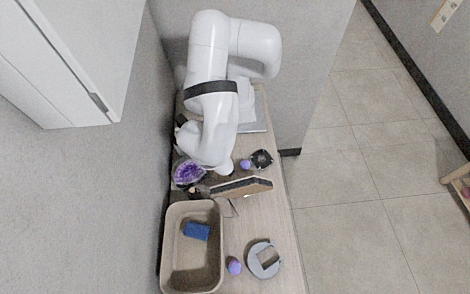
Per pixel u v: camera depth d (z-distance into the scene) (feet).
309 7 2.788
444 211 5.148
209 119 1.457
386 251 4.731
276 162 2.781
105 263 1.311
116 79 0.976
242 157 2.815
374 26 8.670
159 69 2.740
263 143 2.917
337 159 5.809
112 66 0.951
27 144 0.881
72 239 1.071
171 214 2.238
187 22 2.779
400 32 7.634
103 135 1.410
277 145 5.407
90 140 1.276
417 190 5.397
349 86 7.094
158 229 2.214
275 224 2.413
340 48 8.016
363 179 5.535
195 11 2.682
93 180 1.270
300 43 3.190
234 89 1.498
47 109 0.868
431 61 6.588
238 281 2.151
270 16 2.828
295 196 5.321
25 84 0.766
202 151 1.531
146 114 2.174
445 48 6.138
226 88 1.454
